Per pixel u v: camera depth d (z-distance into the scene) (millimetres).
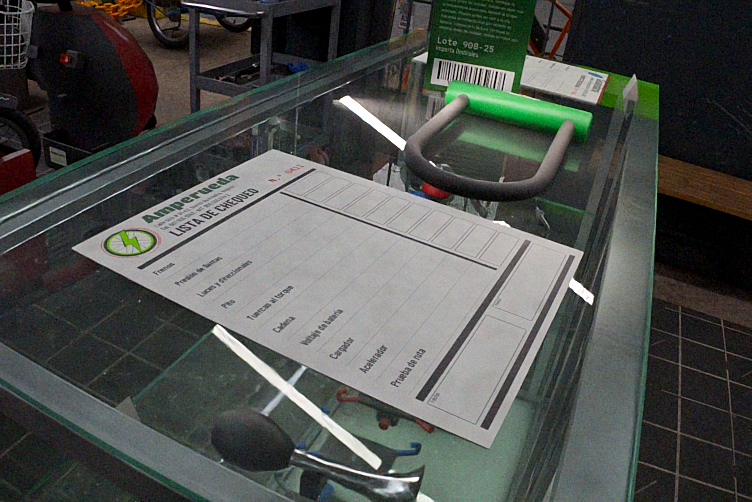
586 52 2245
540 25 4005
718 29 2014
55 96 1588
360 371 303
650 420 1655
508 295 378
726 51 2034
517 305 369
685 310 2178
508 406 293
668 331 2048
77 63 1419
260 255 383
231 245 389
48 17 1414
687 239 2343
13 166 1290
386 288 369
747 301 2287
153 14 4510
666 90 2182
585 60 2259
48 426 263
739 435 1627
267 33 2089
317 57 2710
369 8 2626
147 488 246
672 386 1794
